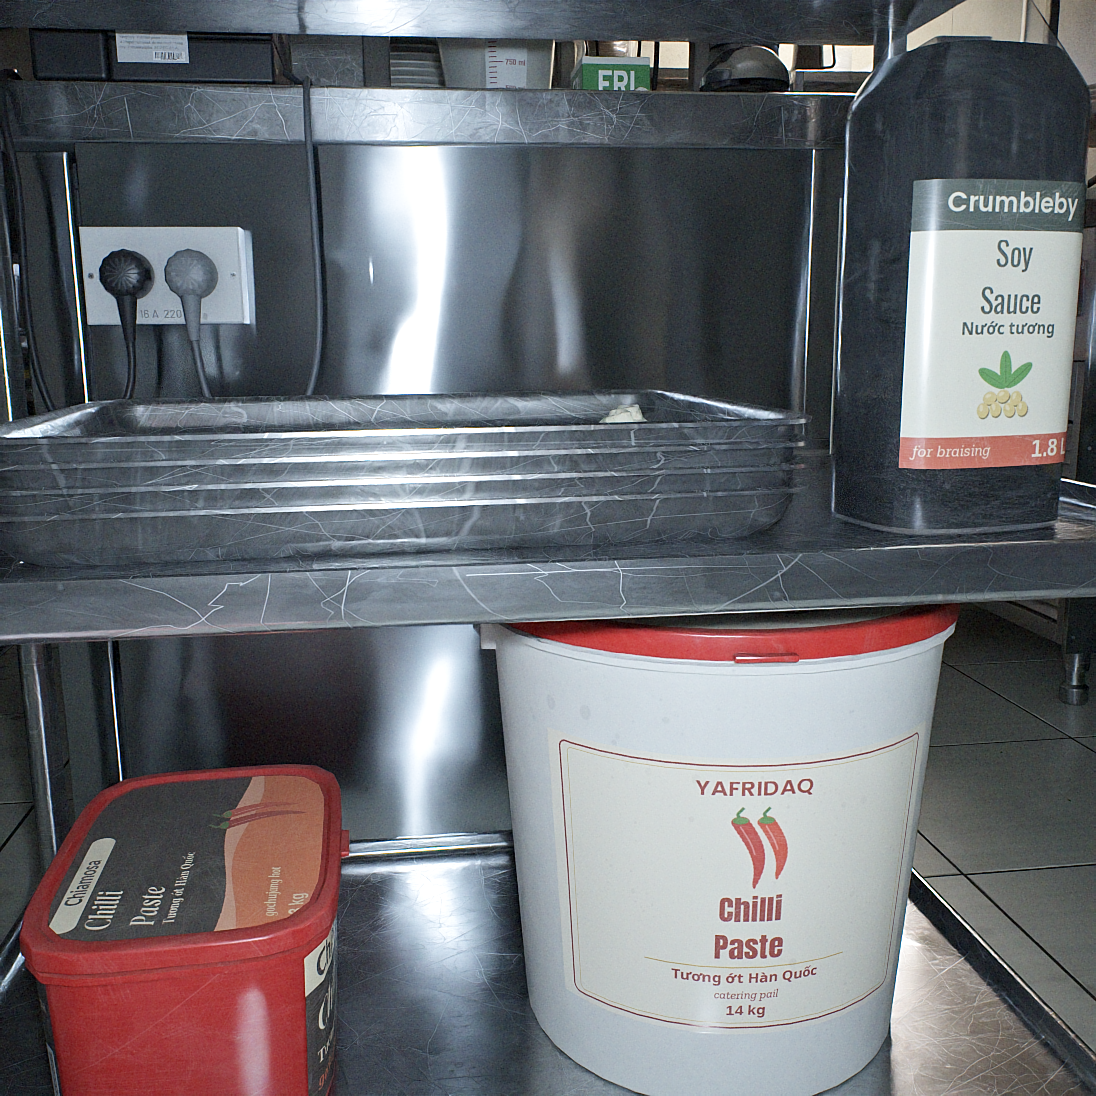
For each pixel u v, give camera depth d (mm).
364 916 827
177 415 750
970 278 522
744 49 969
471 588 427
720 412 658
